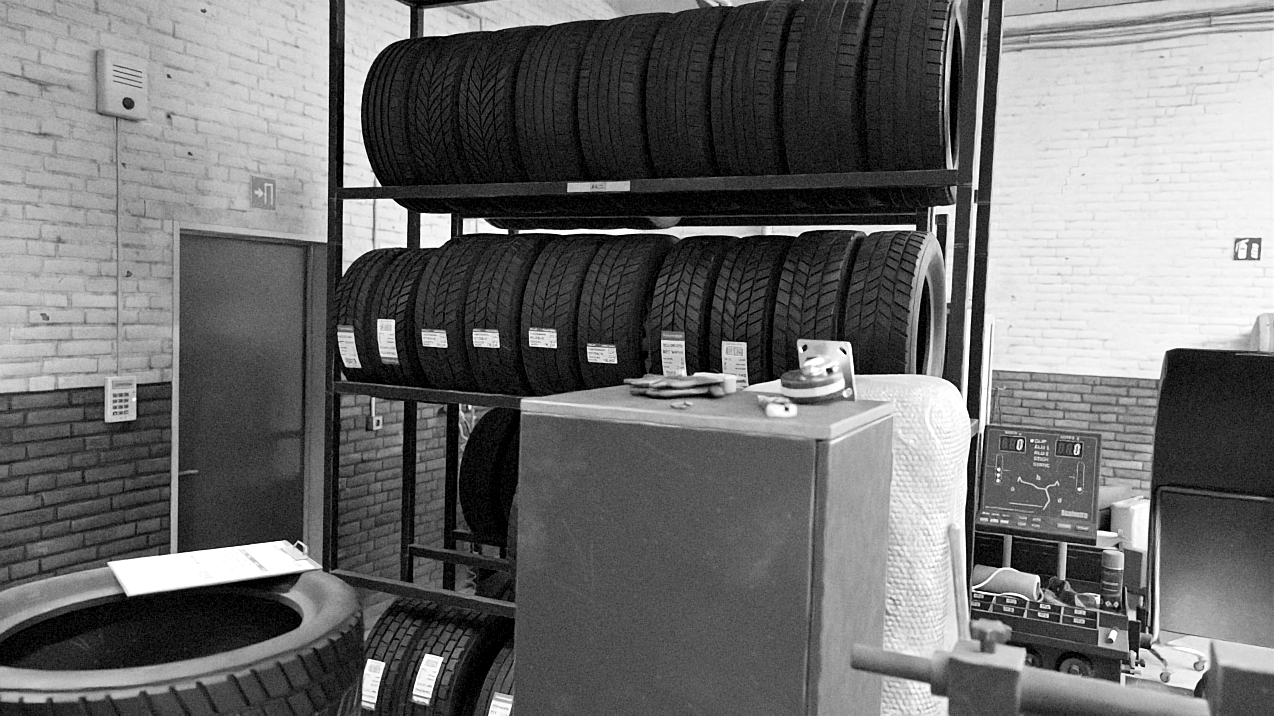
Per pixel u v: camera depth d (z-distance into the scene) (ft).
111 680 4.165
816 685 4.206
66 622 5.676
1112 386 21.831
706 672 4.425
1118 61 21.559
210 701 4.303
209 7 13.704
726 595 4.367
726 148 9.173
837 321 8.672
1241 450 11.855
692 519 4.427
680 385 5.057
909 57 8.261
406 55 10.837
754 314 8.988
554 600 4.769
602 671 4.664
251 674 4.402
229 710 4.333
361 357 11.209
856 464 4.596
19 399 11.627
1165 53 21.160
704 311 9.257
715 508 4.375
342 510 16.613
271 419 15.756
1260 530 11.890
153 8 12.935
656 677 4.538
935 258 9.245
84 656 5.764
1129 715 3.608
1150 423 21.525
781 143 9.053
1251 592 11.729
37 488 11.879
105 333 12.545
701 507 4.405
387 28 16.994
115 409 12.624
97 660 5.811
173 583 5.435
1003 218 22.691
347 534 16.768
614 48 9.591
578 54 9.818
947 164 8.499
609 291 9.658
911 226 23.610
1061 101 22.072
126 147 12.683
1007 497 11.474
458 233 13.617
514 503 10.283
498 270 10.369
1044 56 22.194
